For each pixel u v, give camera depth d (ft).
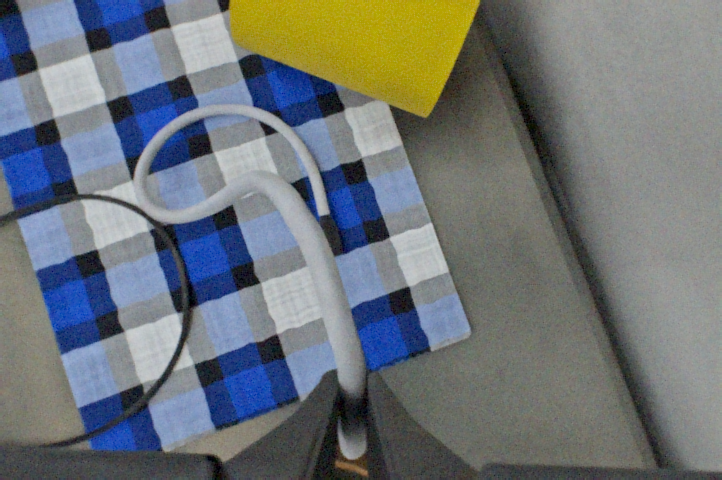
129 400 1.152
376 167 1.224
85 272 1.172
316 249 0.438
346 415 0.454
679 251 1.012
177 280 1.178
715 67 0.800
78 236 1.178
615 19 0.968
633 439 1.205
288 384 1.163
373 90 1.055
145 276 1.177
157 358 1.162
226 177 1.197
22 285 1.173
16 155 1.187
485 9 1.420
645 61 0.932
